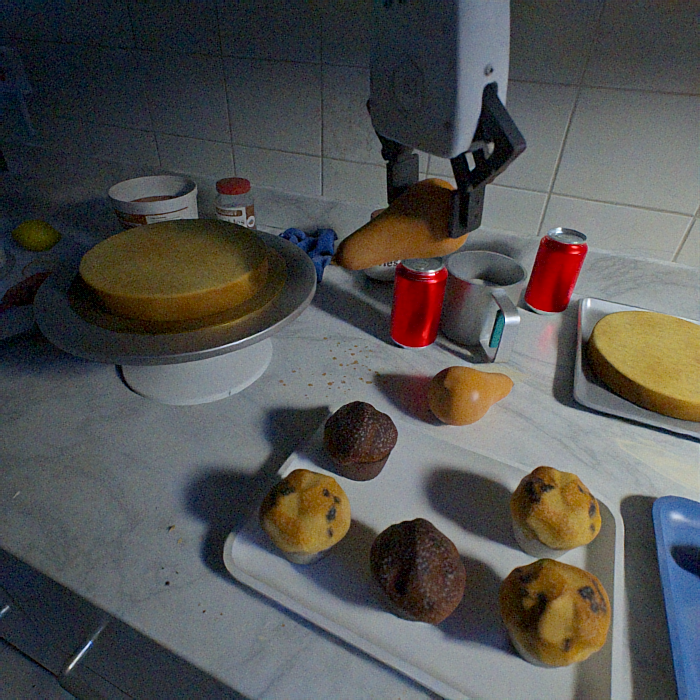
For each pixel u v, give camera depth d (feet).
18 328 2.121
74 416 1.688
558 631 0.952
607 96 2.056
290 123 2.753
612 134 2.123
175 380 1.788
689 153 2.043
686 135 2.014
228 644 1.104
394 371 1.950
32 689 3.445
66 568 1.239
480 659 1.085
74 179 3.707
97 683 2.251
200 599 1.186
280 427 1.677
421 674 1.015
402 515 1.390
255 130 2.874
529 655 1.049
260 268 1.640
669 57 1.903
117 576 1.226
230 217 2.766
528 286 2.340
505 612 1.036
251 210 2.807
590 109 2.107
